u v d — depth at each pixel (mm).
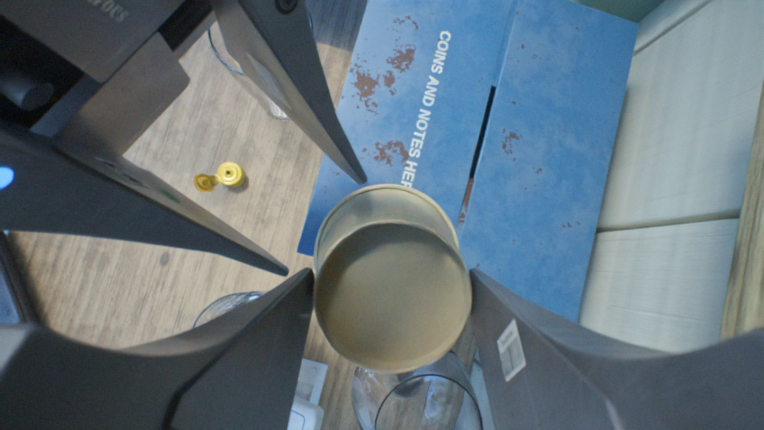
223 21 129
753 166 129
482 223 248
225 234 138
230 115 468
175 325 444
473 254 246
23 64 99
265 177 466
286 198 467
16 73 96
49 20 78
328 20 634
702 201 217
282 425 117
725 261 194
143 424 54
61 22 81
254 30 109
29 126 119
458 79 254
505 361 107
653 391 51
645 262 246
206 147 463
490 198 250
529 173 254
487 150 252
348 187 242
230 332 84
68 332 434
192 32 146
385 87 250
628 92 313
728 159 208
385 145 247
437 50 255
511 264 248
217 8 122
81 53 93
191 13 145
